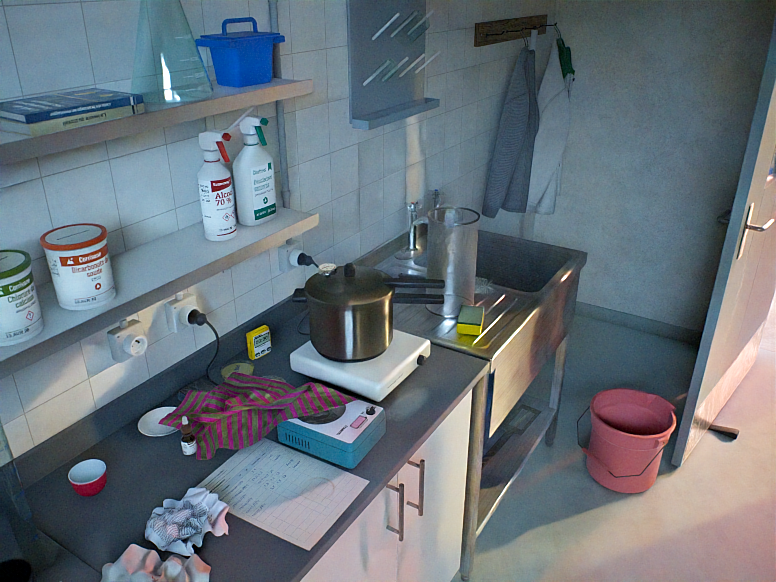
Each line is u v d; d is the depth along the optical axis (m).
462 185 2.832
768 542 2.319
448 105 2.548
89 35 1.226
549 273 2.507
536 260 2.518
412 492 1.604
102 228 1.173
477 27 2.577
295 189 1.865
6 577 1.016
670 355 3.476
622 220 3.536
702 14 2.973
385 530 1.516
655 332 3.666
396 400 1.593
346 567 1.384
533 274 2.544
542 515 2.450
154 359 1.558
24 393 1.284
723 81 3.031
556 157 3.283
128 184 1.381
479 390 1.839
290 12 1.677
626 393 2.675
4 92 1.117
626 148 3.383
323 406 1.453
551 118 3.205
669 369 3.353
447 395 1.612
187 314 1.538
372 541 1.468
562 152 3.283
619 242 3.591
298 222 1.551
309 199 1.932
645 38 3.140
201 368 1.676
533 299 2.085
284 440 1.433
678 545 2.313
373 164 2.185
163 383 1.574
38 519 1.237
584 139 3.482
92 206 1.319
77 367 1.377
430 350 1.803
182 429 1.382
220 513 1.215
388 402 1.585
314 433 1.377
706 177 3.228
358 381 1.572
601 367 3.372
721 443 2.820
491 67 2.807
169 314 1.543
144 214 1.435
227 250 1.409
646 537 2.349
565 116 3.213
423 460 1.509
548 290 2.142
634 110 3.292
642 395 2.652
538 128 2.978
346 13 1.874
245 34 1.388
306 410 1.439
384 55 2.069
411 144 2.372
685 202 3.326
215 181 1.394
